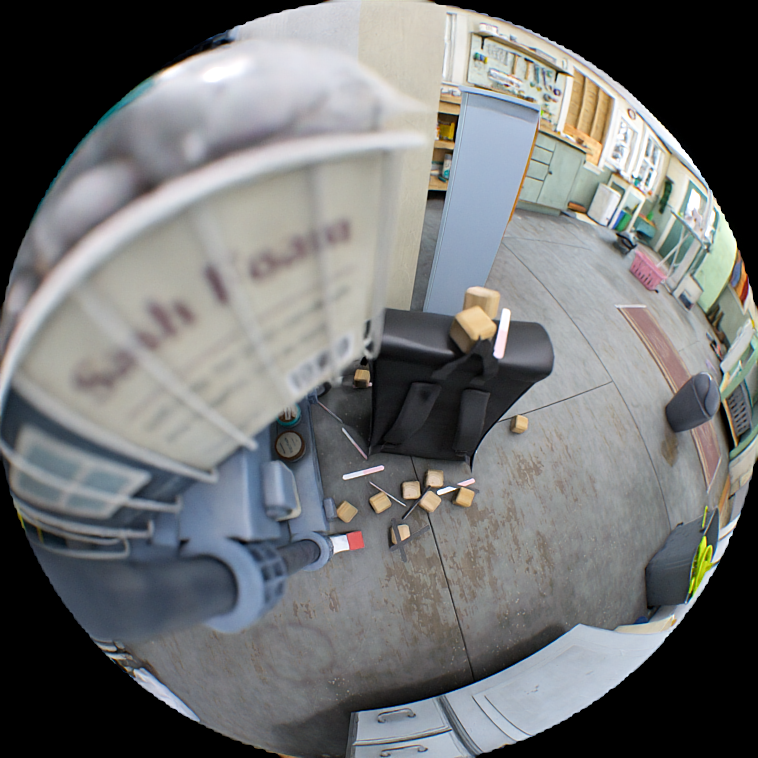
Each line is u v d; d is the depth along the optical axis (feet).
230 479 0.539
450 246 2.258
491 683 0.859
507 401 1.458
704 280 4.848
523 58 2.267
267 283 0.306
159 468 0.366
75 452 0.181
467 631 1.454
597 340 3.291
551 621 1.389
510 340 1.143
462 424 1.518
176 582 0.250
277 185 0.208
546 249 4.837
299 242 0.292
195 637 1.201
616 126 3.482
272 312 0.353
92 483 0.228
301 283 0.353
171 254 0.178
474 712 0.581
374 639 1.440
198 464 0.470
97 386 0.183
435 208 5.493
